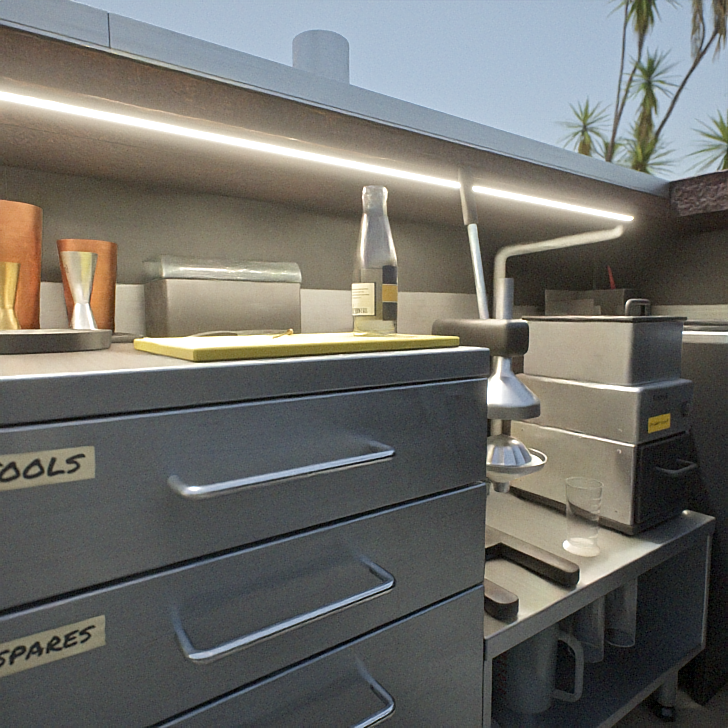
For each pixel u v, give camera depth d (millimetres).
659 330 895
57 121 596
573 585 713
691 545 972
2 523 318
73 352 522
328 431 450
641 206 1152
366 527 482
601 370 890
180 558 384
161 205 897
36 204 793
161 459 370
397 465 498
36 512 328
